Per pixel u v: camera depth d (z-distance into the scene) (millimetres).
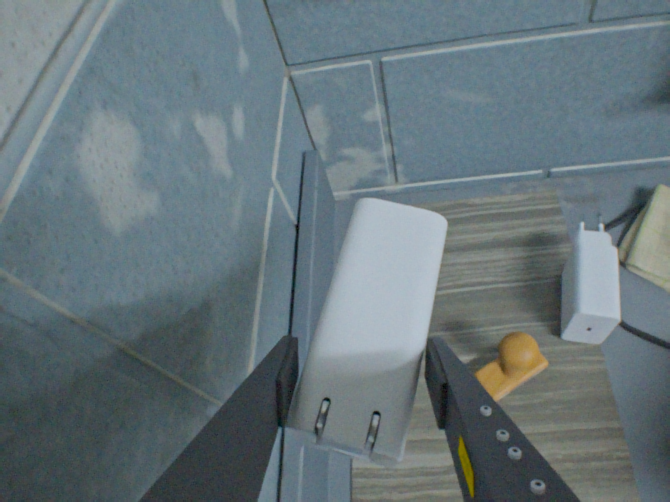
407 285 157
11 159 135
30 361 130
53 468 134
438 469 384
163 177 215
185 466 90
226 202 287
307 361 147
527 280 460
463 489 105
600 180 509
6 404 120
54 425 136
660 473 352
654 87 472
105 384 162
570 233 481
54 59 155
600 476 357
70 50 163
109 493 156
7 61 130
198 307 238
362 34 430
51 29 149
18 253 130
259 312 329
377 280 157
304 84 480
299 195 471
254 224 333
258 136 359
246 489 94
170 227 218
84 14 172
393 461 139
